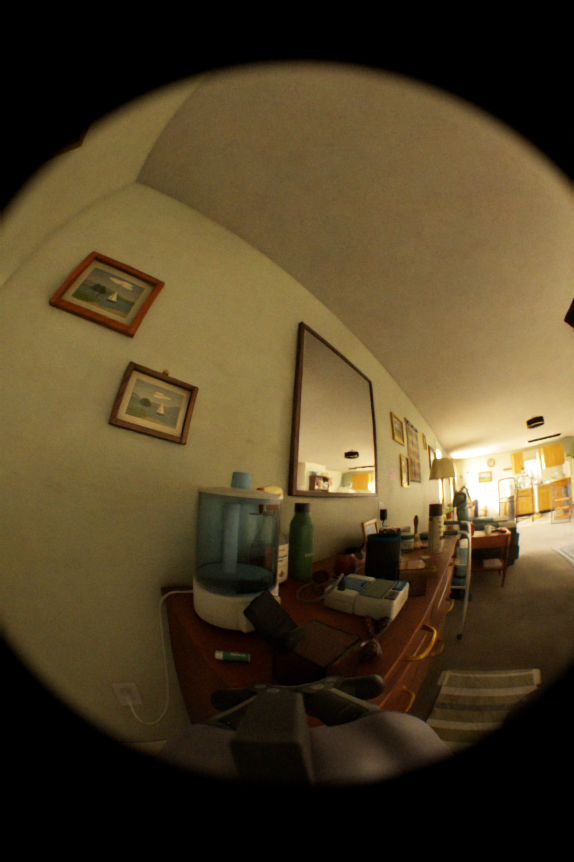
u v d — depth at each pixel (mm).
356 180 474
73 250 249
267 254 879
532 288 636
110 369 374
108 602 244
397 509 1459
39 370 232
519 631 449
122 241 370
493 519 2169
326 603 361
